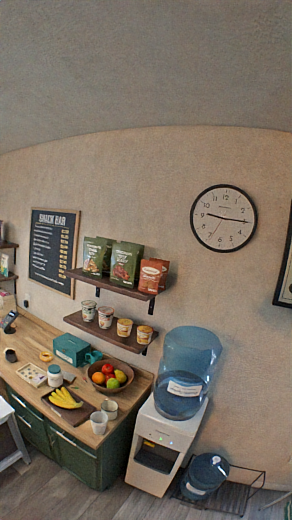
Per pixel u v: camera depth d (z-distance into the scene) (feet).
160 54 1.697
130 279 3.487
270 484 3.019
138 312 4.240
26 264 5.738
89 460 2.810
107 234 4.400
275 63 1.411
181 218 3.715
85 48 1.622
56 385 3.456
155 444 3.373
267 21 0.928
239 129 3.116
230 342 3.493
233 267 3.400
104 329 3.881
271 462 3.088
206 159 3.425
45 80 2.210
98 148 4.346
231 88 2.097
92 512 2.546
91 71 2.076
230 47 1.391
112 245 3.624
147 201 3.961
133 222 4.121
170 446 2.846
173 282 3.875
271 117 2.508
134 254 3.424
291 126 2.557
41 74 2.053
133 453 3.236
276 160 2.925
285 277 2.983
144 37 1.447
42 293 5.512
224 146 3.266
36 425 3.390
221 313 3.537
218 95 2.330
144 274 3.364
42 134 4.456
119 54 1.740
